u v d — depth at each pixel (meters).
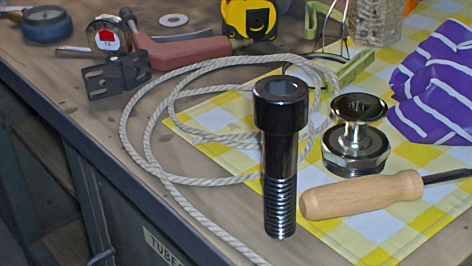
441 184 0.488
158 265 0.689
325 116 0.602
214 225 0.463
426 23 0.782
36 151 1.217
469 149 0.546
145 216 0.653
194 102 0.638
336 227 0.465
